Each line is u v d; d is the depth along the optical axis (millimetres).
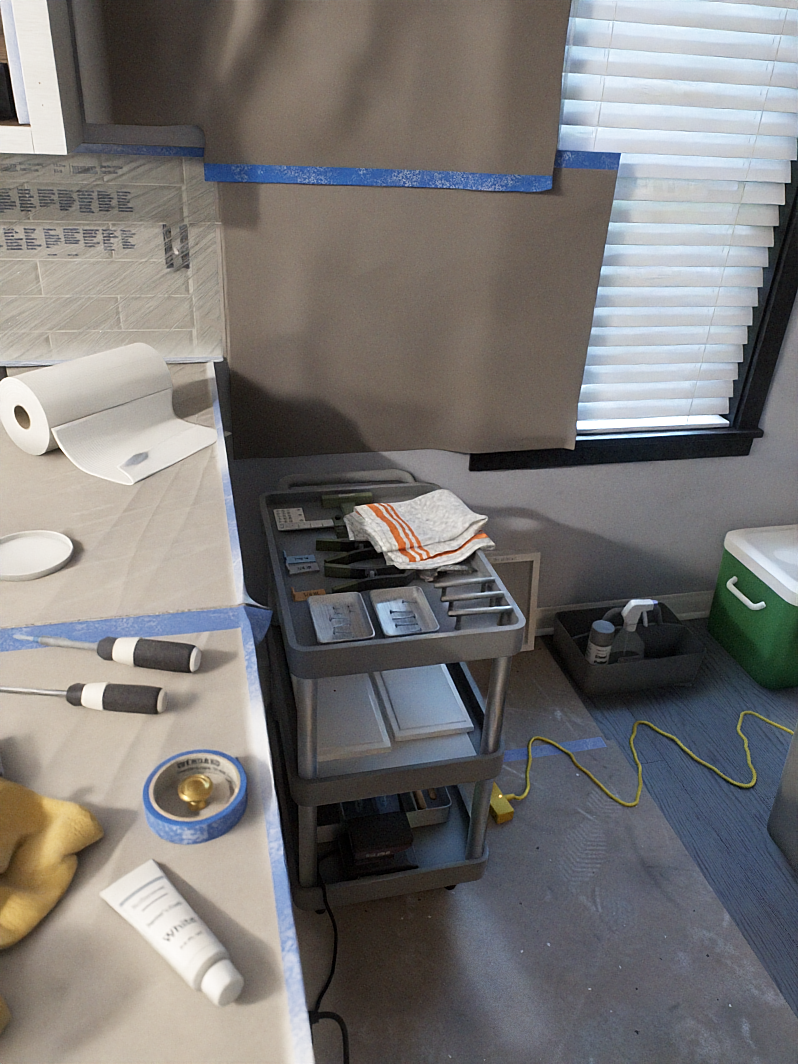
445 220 1874
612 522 2442
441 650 1311
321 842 1667
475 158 1792
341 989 1535
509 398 2123
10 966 611
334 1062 1420
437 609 1416
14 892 640
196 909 661
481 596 1398
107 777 778
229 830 731
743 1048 1479
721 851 1865
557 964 1602
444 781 1467
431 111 1735
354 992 1531
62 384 1371
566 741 2153
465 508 1628
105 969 613
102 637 967
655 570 2580
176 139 1668
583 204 1915
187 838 711
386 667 1301
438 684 1649
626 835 1890
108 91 1579
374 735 1511
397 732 1528
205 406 1649
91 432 1414
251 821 741
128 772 785
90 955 622
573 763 2084
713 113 1948
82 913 652
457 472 2224
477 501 2287
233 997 589
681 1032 1498
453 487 2245
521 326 2029
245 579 2228
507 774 2038
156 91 1573
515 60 1717
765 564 2320
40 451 1385
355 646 1264
